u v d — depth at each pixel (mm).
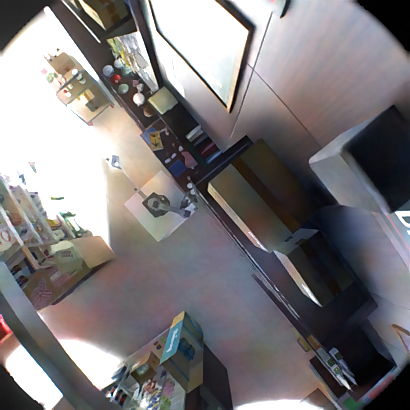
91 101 2871
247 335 3083
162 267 3132
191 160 2297
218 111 1312
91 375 3042
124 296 3110
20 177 2616
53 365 500
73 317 3090
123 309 3100
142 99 2358
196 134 1846
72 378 518
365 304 1187
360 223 830
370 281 1061
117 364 3055
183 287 3118
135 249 3145
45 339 536
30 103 3263
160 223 2339
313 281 993
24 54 3317
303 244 1001
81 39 1903
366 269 1022
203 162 1829
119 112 3250
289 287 1202
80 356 3058
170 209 1913
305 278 994
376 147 339
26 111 3256
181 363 2341
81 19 1174
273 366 3057
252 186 939
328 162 432
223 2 612
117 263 3134
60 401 2445
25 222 1991
